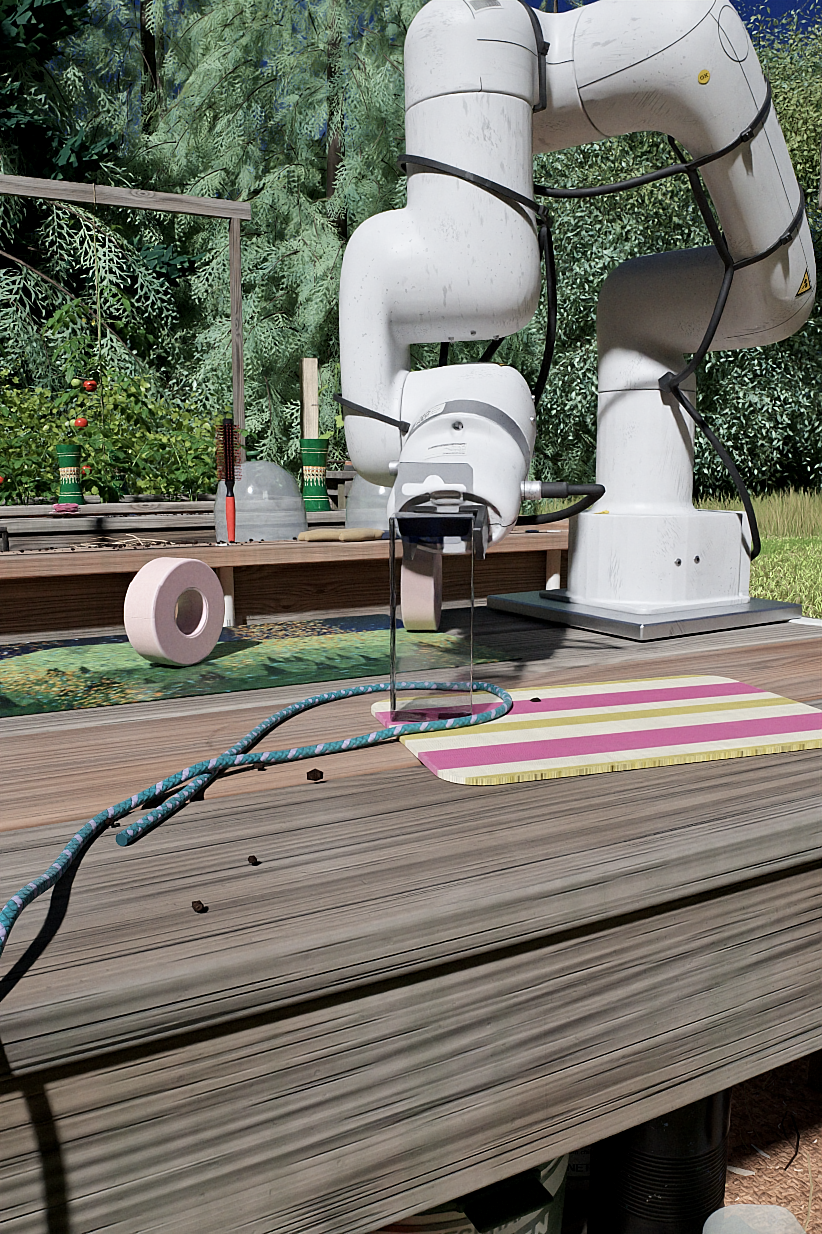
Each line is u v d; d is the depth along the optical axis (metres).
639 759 0.406
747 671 0.593
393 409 0.588
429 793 0.374
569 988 0.315
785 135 9.621
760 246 0.631
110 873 0.301
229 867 0.305
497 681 0.568
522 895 0.291
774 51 9.531
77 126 11.111
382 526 3.393
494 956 0.298
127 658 0.632
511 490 0.519
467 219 0.553
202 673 0.586
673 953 0.335
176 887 0.291
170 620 0.587
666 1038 0.340
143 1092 0.251
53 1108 0.240
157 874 0.300
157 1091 0.252
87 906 0.278
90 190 4.636
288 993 0.259
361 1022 0.279
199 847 0.321
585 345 10.735
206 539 3.108
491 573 2.239
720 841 0.329
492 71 0.540
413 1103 0.292
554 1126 0.321
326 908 0.277
